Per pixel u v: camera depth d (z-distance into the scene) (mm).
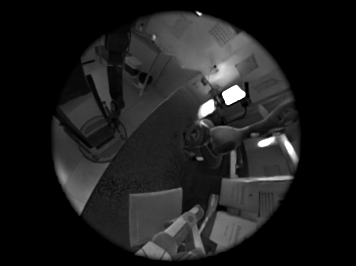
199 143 147
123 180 89
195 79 477
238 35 318
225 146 213
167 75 1116
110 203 64
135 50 810
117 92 250
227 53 544
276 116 89
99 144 460
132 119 983
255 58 413
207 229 151
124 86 993
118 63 178
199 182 190
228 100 655
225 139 204
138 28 378
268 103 405
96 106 668
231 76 751
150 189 109
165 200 105
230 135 198
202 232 136
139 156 117
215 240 123
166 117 180
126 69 854
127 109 963
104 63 768
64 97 130
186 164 178
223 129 219
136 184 98
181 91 269
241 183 214
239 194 194
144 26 392
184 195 147
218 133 222
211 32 412
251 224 96
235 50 470
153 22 417
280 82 280
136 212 73
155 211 88
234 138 191
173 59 857
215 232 148
